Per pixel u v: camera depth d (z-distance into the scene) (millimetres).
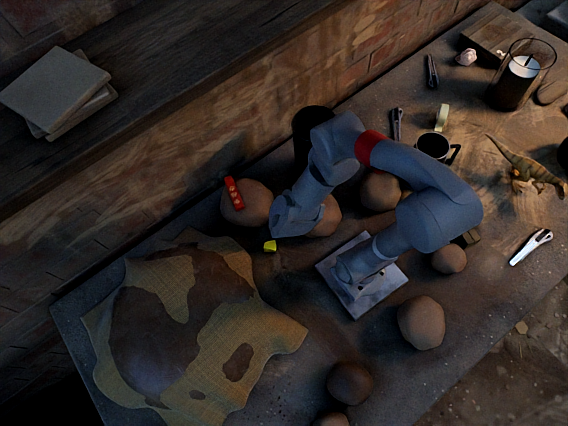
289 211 739
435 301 839
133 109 467
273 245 906
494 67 1103
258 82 847
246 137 971
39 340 1042
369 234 902
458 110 1055
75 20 521
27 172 439
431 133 882
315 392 782
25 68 517
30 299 891
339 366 750
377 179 909
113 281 926
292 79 920
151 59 502
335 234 928
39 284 872
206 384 708
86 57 486
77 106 440
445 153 893
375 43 1032
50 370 1200
